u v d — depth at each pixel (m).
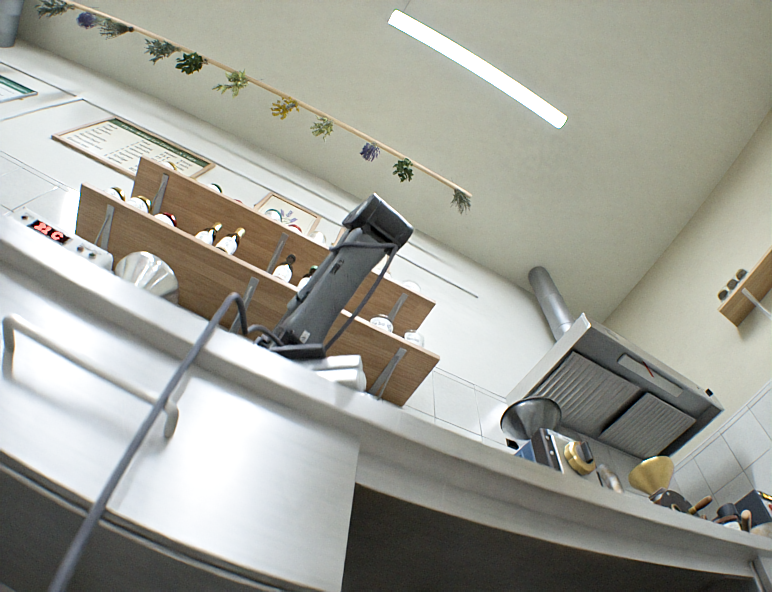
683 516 0.556
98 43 2.228
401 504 0.418
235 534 0.280
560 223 2.807
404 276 2.200
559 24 2.151
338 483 0.364
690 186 2.594
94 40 2.215
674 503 1.161
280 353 0.468
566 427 1.846
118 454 0.276
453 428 1.456
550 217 2.789
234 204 1.405
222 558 0.261
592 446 1.830
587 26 2.140
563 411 1.745
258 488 0.321
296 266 1.522
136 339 0.365
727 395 1.924
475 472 0.447
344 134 2.568
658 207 2.695
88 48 2.240
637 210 2.719
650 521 0.510
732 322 2.018
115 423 0.293
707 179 2.555
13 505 0.258
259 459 0.343
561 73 2.302
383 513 0.497
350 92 2.432
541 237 2.868
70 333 0.326
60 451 0.250
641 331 2.768
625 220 2.763
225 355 0.380
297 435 0.384
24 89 1.668
